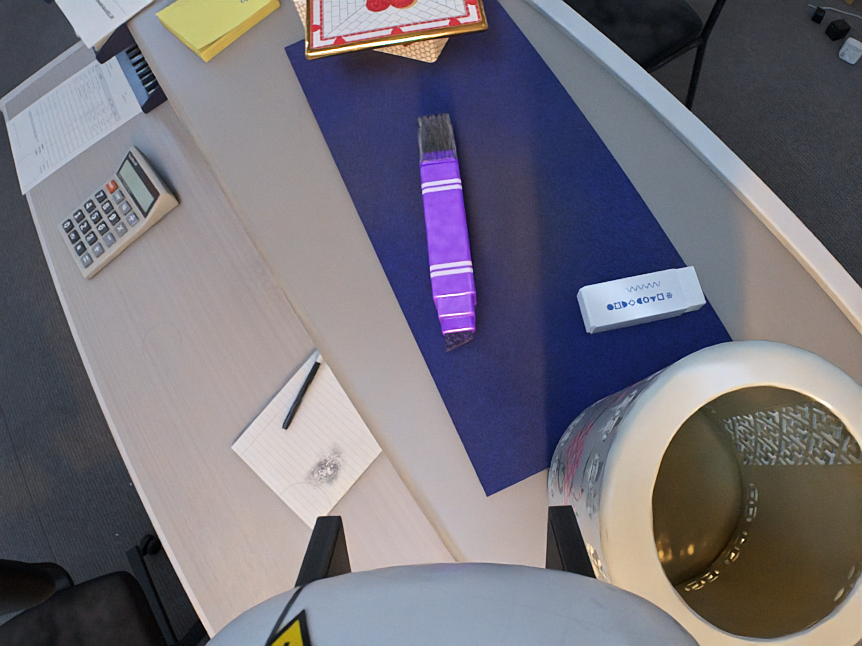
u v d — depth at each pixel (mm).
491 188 307
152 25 390
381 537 581
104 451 1410
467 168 312
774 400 187
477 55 338
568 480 199
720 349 148
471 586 55
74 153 799
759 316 273
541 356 275
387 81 339
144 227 723
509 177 308
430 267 272
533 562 249
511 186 306
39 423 1456
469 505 260
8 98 867
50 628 808
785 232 279
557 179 304
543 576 58
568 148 310
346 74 344
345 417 617
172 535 602
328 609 54
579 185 302
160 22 390
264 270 694
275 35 369
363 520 588
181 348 673
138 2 399
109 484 1380
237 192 329
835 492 168
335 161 323
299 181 326
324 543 83
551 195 302
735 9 1669
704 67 1600
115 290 710
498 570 59
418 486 265
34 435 1446
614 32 1064
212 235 719
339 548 88
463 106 326
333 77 344
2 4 2151
